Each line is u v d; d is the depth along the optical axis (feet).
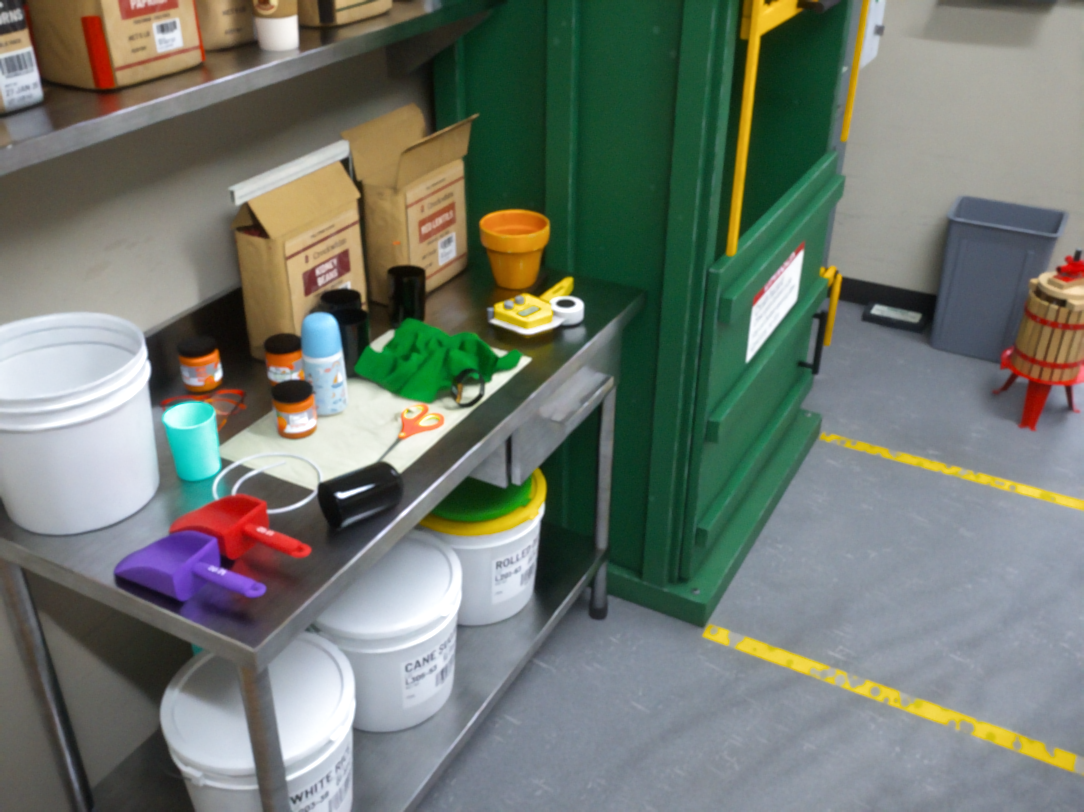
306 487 5.313
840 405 11.611
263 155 6.557
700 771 7.422
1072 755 7.575
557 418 6.503
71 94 4.613
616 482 8.493
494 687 7.100
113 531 5.007
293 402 5.545
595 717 7.828
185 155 6.007
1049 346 10.880
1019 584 9.123
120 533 4.994
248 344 6.593
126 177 5.686
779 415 9.800
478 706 6.958
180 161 5.986
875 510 9.998
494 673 7.208
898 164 12.752
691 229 7.062
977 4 11.606
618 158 7.194
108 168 5.571
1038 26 11.428
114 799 6.340
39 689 5.716
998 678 8.195
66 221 5.426
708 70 6.529
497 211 7.863
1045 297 11.227
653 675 8.188
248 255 6.060
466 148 7.173
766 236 8.043
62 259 5.462
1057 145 11.852
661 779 7.362
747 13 6.529
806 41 9.125
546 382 6.224
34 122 4.264
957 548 9.529
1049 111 11.739
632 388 8.001
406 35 5.989
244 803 5.586
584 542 8.410
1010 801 7.240
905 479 10.430
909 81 12.279
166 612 4.546
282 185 6.103
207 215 6.270
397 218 6.731
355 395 6.071
